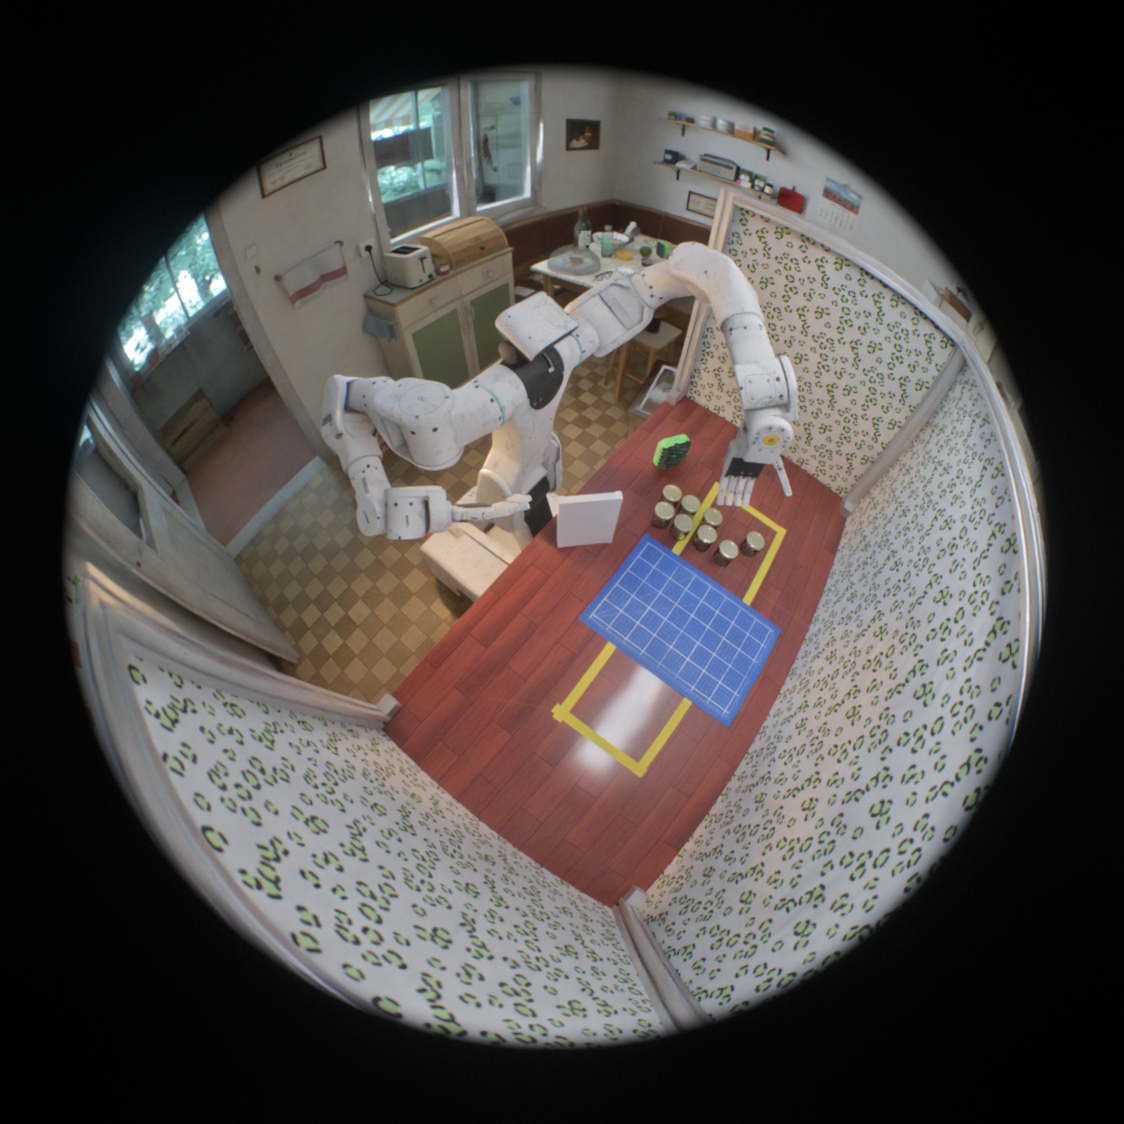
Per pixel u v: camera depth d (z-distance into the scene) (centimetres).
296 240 111.0
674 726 84.1
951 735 24.4
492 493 102.8
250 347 227.7
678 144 165.9
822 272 67.0
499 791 77.6
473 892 40.0
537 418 82.0
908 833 21.0
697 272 56.1
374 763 60.4
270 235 97.7
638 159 196.3
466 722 84.5
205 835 14.5
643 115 152.3
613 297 72.2
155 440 177.8
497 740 82.9
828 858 30.8
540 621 95.6
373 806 44.8
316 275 129.7
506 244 178.1
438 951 22.3
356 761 54.7
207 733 25.9
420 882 34.1
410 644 169.0
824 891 26.1
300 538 193.2
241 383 247.9
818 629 87.2
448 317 185.3
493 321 213.4
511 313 58.6
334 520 198.2
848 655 64.0
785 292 79.4
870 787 33.9
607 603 97.4
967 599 33.5
